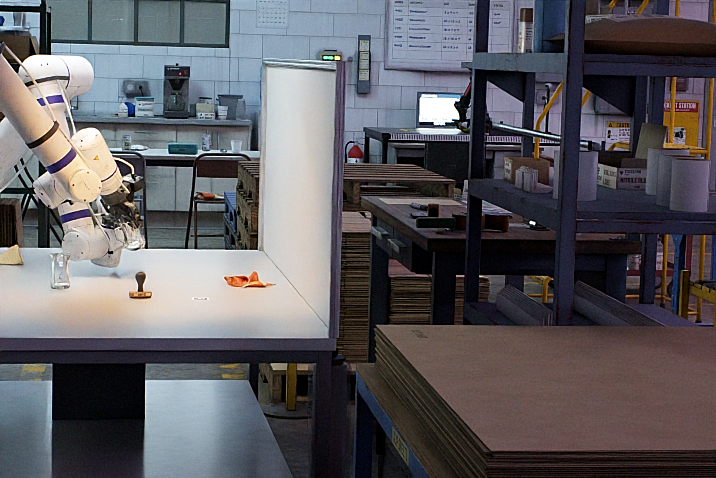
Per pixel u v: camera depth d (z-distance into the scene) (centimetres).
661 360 341.4
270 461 492.0
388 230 616.5
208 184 1342.3
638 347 356.3
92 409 540.4
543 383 313.2
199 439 517.3
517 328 377.0
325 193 447.0
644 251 503.3
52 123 463.0
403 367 338.6
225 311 462.3
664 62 391.7
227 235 1033.9
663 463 262.0
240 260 577.6
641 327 383.7
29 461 483.4
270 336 423.4
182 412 555.4
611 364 335.2
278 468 483.9
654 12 496.6
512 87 655.4
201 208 1343.8
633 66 387.1
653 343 362.0
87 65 543.9
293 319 451.8
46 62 525.2
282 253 546.9
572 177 387.8
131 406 542.4
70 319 440.8
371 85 1409.7
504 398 298.0
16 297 476.8
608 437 269.3
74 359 414.7
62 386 537.9
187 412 555.7
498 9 1415.3
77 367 537.9
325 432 427.5
